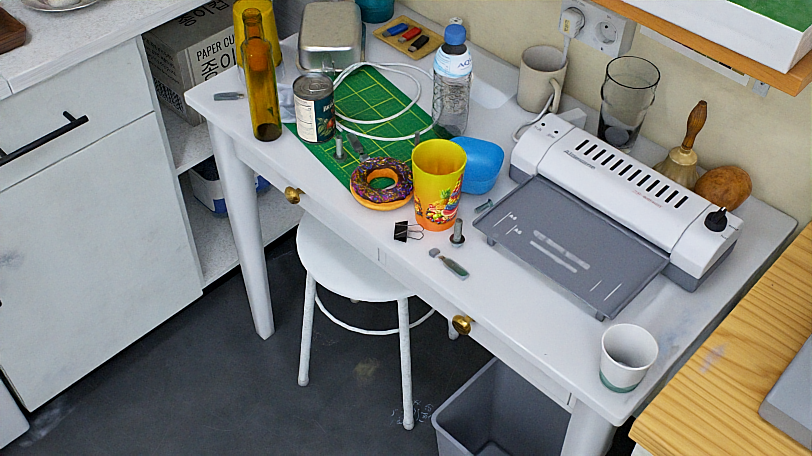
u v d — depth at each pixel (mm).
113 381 1946
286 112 1439
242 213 1696
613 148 1284
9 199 1456
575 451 1231
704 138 1354
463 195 1333
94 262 1686
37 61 1348
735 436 889
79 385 1938
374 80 1531
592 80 1460
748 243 1269
